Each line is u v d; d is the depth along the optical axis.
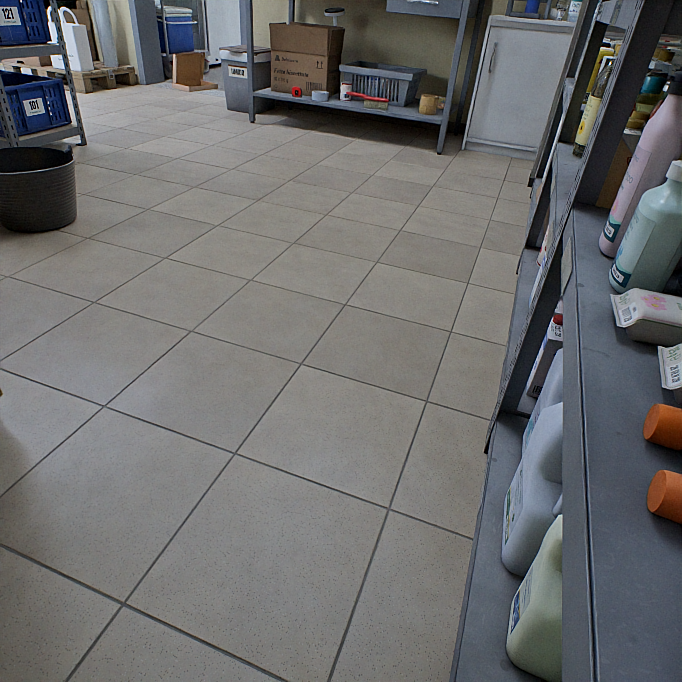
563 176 1.215
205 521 0.885
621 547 0.277
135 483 0.941
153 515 0.888
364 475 0.995
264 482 0.964
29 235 1.767
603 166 0.736
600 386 0.396
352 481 0.981
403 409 1.163
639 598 0.254
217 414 1.106
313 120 3.637
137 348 1.279
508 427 0.994
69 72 2.507
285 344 1.340
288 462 1.009
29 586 0.771
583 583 0.265
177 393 1.152
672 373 0.388
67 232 1.810
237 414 1.110
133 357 1.248
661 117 0.525
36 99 2.449
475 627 0.672
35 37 2.364
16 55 2.238
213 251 1.767
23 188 1.664
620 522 0.291
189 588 0.786
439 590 0.813
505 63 2.907
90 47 4.210
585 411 0.370
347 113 3.815
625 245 0.517
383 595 0.799
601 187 0.752
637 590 0.257
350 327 1.431
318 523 0.899
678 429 0.327
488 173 2.829
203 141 2.953
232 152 2.807
